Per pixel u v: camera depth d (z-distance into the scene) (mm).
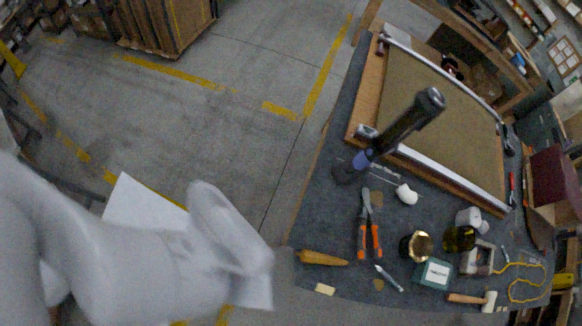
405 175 624
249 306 152
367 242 535
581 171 1210
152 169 1275
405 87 688
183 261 120
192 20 1521
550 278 634
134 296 74
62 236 59
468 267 515
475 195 611
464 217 571
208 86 1566
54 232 55
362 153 483
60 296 121
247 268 130
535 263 637
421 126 340
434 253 557
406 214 582
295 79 1734
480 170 654
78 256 60
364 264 513
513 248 630
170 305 96
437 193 628
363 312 1223
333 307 1209
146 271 88
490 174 660
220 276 145
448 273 491
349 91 688
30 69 1140
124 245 85
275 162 1467
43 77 1196
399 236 556
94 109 1290
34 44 1254
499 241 623
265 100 1613
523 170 768
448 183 618
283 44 1859
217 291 137
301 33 1961
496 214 637
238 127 1500
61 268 58
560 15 1312
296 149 1527
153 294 86
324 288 476
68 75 1308
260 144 1489
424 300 501
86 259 62
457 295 493
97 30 1459
